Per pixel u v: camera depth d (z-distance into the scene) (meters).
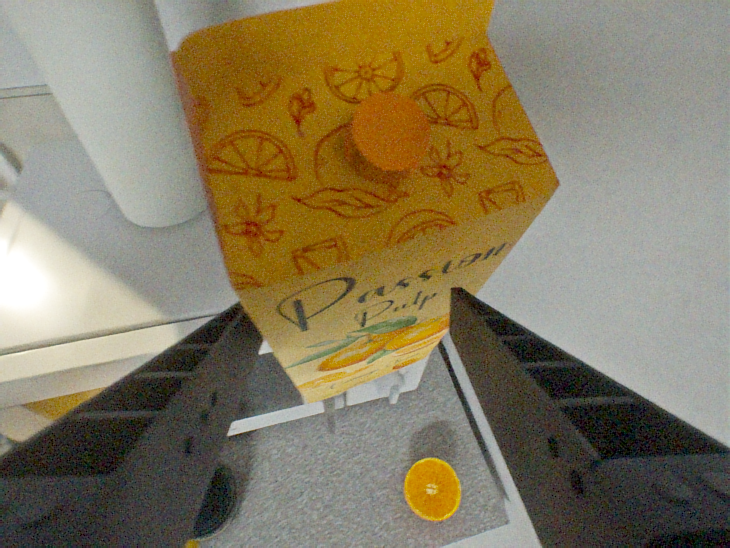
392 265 0.104
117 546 0.055
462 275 0.137
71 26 0.271
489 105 0.102
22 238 0.408
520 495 0.085
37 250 0.399
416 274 0.118
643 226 0.266
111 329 0.348
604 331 0.317
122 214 0.436
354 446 0.549
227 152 0.089
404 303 0.139
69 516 0.050
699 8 0.209
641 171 0.260
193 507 0.080
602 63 0.274
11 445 0.519
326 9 0.084
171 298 0.370
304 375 0.180
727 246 0.217
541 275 0.384
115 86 0.309
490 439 0.561
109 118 0.325
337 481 0.520
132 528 0.058
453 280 0.138
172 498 0.071
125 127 0.335
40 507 0.051
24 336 0.338
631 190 0.270
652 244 0.262
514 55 0.364
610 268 0.300
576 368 0.087
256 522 0.487
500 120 0.103
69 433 0.071
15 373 0.319
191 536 0.448
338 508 0.501
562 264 0.352
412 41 0.098
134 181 0.376
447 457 0.545
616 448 0.076
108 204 0.445
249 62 0.087
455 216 0.098
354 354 0.181
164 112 0.348
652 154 0.250
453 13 0.096
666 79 0.233
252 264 0.088
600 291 0.314
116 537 0.055
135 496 0.060
